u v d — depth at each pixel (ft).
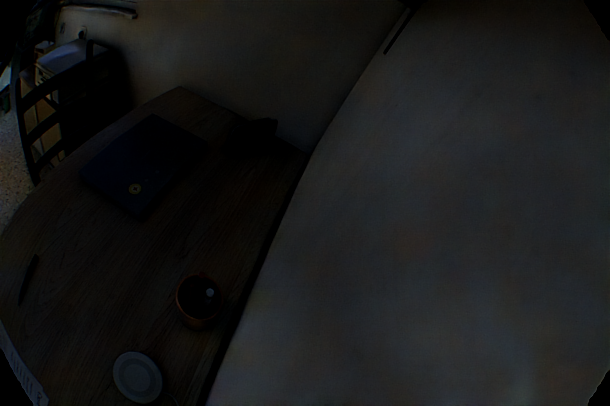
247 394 0.515
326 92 2.627
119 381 0.813
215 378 1.154
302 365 0.360
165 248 1.525
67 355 0.695
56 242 1.035
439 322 0.177
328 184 0.981
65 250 1.060
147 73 2.816
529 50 0.169
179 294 1.192
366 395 0.197
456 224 0.220
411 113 0.488
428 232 0.260
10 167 2.198
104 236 1.306
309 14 2.078
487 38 0.276
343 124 1.549
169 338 1.180
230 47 2.457
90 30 2.265
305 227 0.973
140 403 0.806
